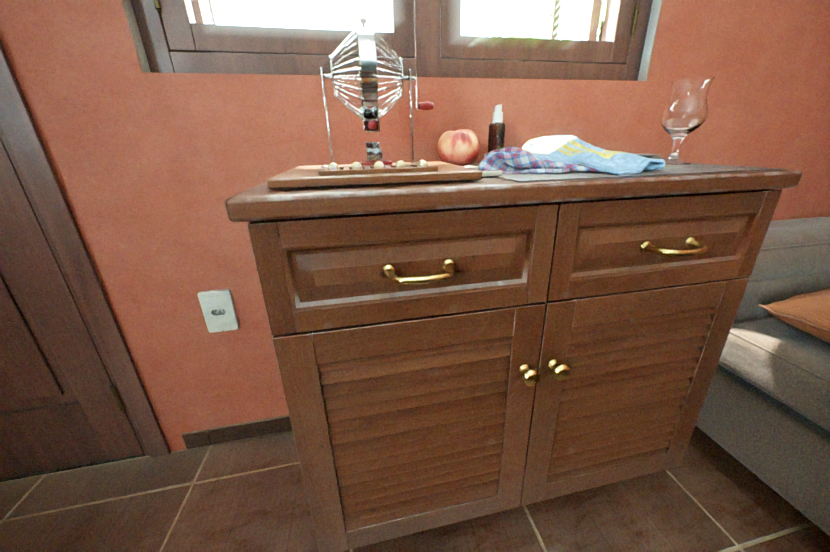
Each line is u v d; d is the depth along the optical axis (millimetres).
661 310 590
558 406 622
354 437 547
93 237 718
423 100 761
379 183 442
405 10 717
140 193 707
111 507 802
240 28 669
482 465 648
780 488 719
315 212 393
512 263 492
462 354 539
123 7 600
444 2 727
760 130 986
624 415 678
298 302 446
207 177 723
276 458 919
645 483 832
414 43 743
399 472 598
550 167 542
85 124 647
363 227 423
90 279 735
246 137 712
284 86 694
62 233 693
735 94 926
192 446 947
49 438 856
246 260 803
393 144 781
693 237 543
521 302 518
